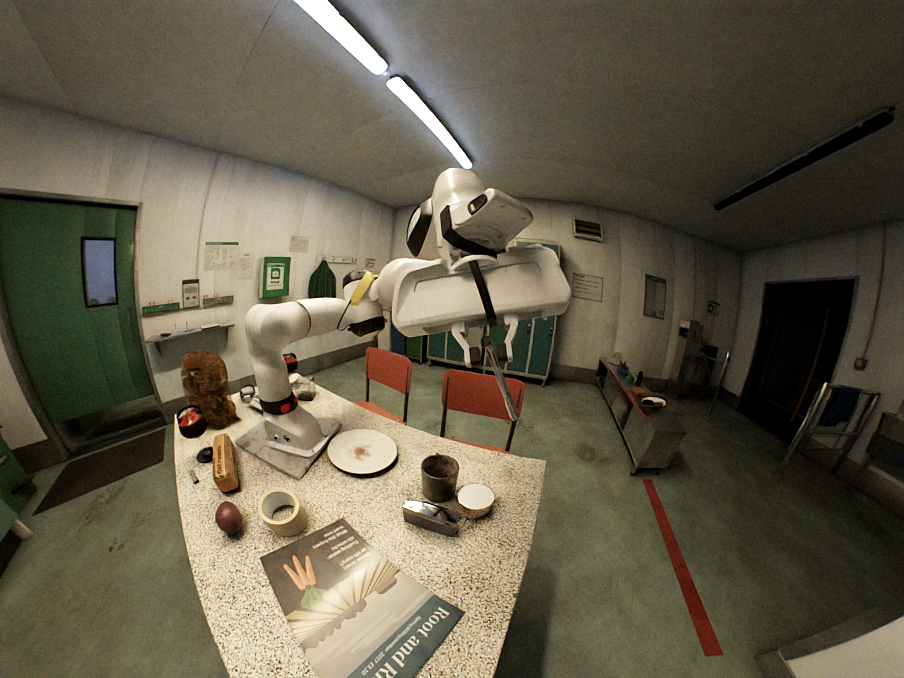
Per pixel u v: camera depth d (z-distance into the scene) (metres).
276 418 0.431
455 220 0.235
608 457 1.288
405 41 0.376
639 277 2.309
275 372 0.437
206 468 0.237
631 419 1.338
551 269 0.219
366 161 1.902
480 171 2.226
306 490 0.341
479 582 0.188
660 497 0.675
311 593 0.114
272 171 1.417
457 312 0.232
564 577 0.445
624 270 2.416
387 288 0.537
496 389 0.987
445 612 0.130
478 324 0.254
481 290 0.226
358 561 0.205
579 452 1.445
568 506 0.917
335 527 0.267
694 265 1.701
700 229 1.335
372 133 1.350
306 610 0.085
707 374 1.617
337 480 0.406
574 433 1.733
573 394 2.595
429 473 0.445
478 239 0.252
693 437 1.079
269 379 0.420
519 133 1.290
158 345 0.668
